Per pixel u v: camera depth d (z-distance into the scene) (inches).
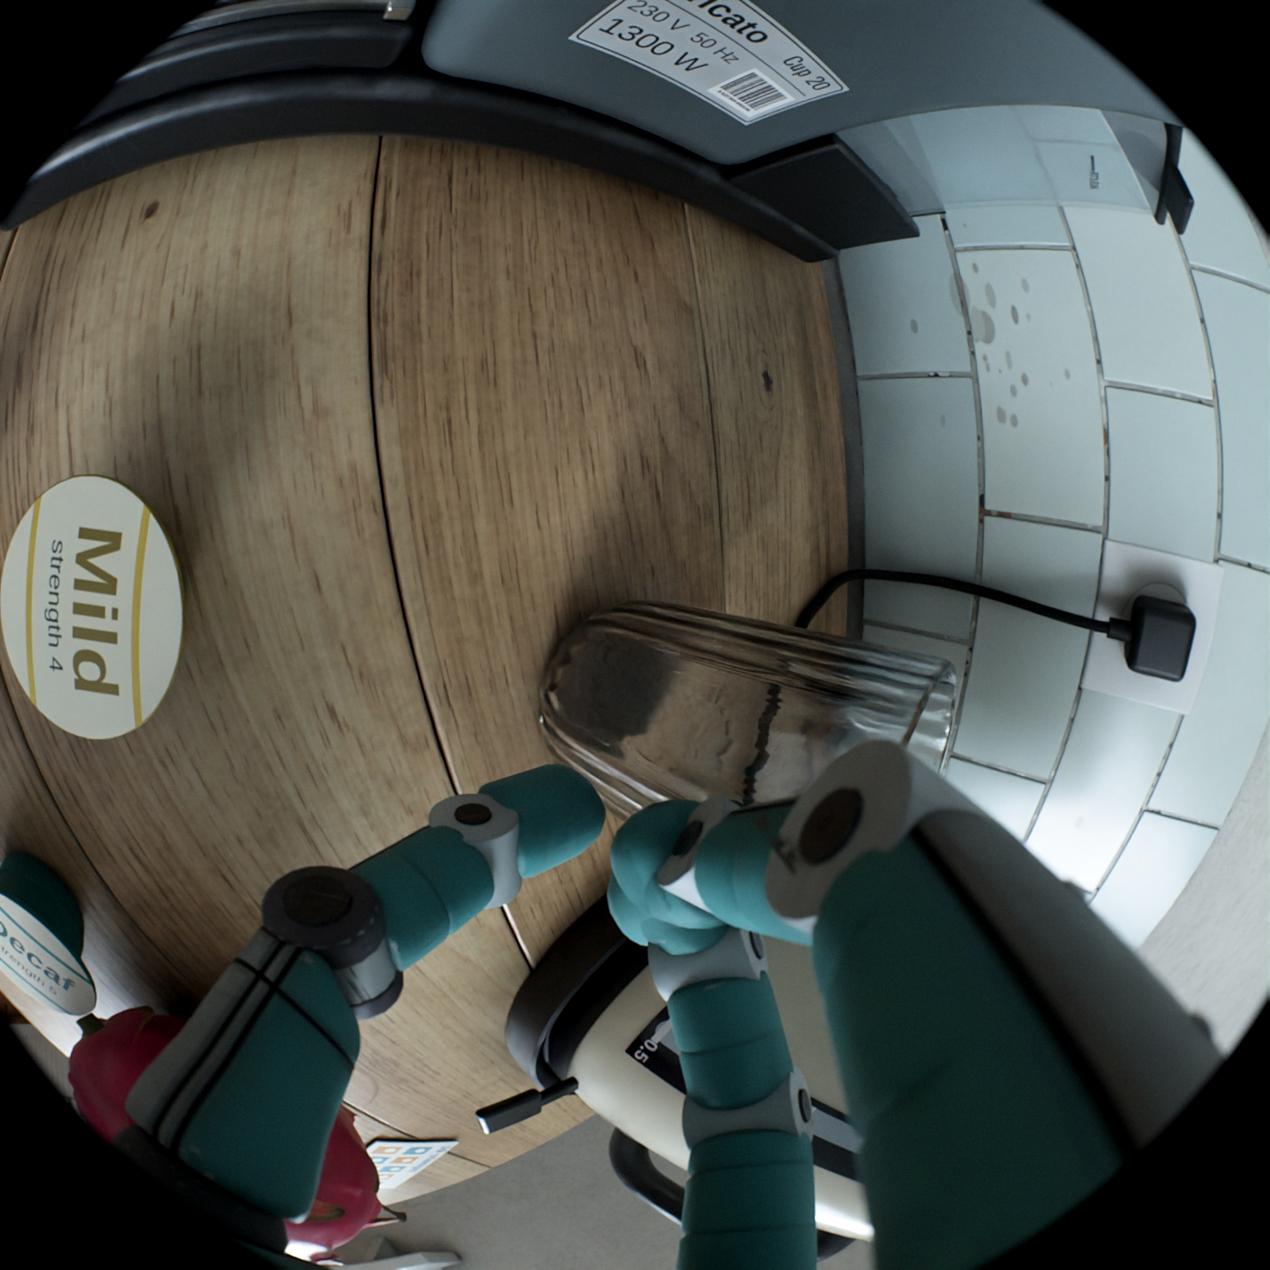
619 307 5.26
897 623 10.35
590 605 5.84
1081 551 6.43
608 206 4.75
